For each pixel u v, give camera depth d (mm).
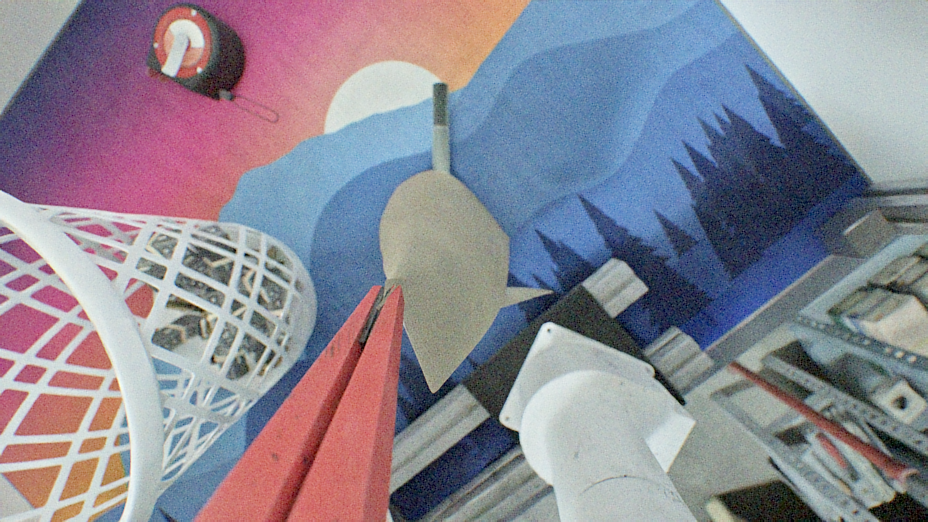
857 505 768
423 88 408
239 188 444
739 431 1301
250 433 487
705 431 1313
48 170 468
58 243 183
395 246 198
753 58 371
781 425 1027
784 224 388
